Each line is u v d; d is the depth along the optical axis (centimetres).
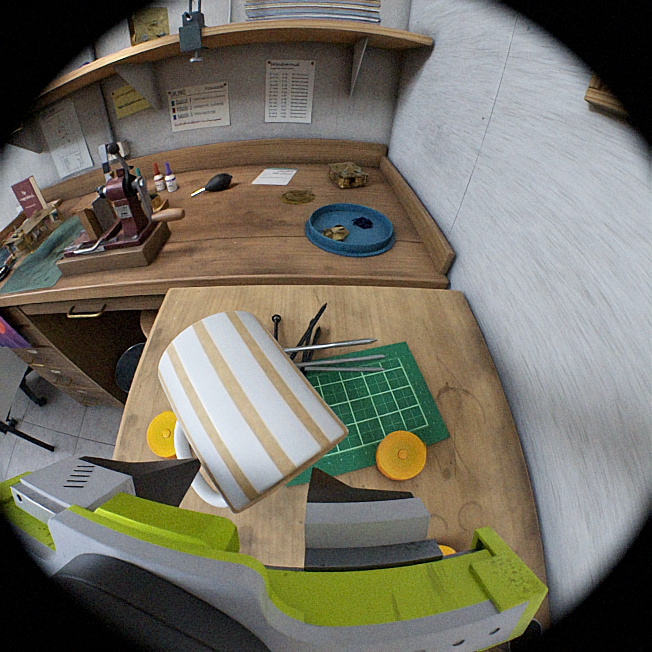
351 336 33.8
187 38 29.9
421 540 6.3
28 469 77.2
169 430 23.3
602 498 13.2
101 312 46.4
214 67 51.0
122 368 98.2
